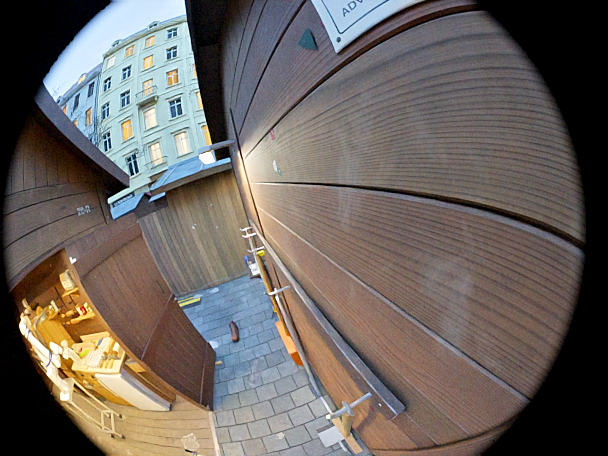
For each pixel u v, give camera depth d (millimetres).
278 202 530
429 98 74
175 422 844
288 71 211
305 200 338
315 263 403
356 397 449
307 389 1330
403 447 168
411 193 131
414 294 150
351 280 270
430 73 62
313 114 207
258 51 264
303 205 356
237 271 3613
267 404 1211
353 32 85
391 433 232
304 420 1002
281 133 328
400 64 76
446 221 101
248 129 594
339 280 312
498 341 54
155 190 2387
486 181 62
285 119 288
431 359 129
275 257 811
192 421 922
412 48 59
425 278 133
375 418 327
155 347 932
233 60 472
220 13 332
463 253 91
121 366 776
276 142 372
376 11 52
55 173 318
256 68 313
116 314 709
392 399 186
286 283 705
